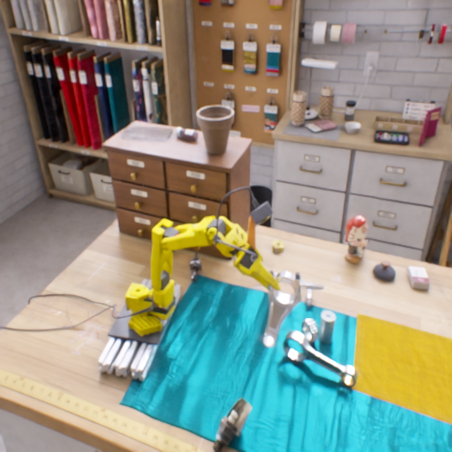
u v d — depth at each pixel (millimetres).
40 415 943
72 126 3348
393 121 2471
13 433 1075
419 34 2359
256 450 855
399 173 2283
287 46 2701
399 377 987
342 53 2619
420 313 1146
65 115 3271
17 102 3369
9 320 2548
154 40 2743
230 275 1276
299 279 807
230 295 1205
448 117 2425
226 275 1276
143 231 1408
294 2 2580
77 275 1294
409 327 1105
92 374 1008
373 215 2434
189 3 2858
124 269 1310
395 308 1160
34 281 2817
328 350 1047
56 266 2934
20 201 3523
